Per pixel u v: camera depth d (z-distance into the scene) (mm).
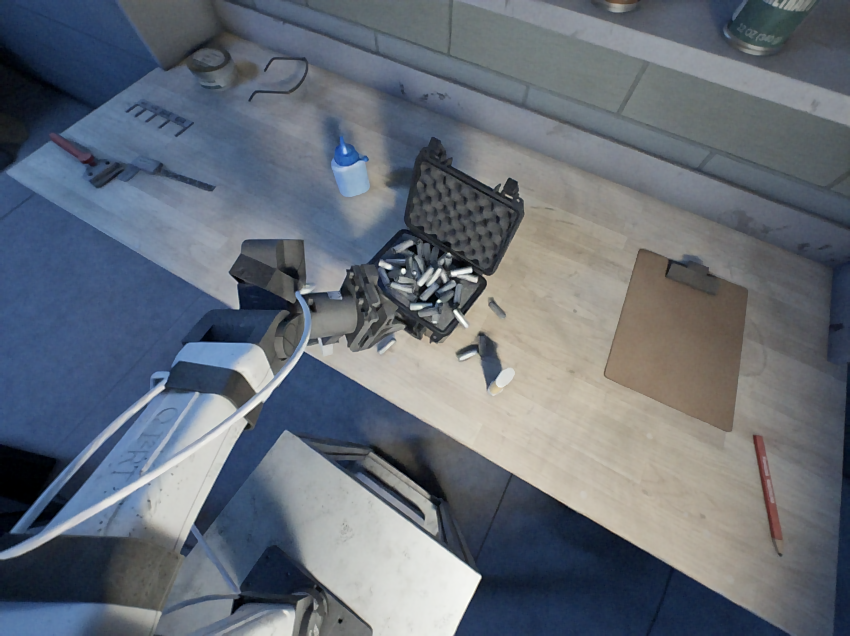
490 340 631
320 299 392
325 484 543
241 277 322
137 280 1660
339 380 1476
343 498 536
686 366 613
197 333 279
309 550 507
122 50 1427
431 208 593
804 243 695
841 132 544
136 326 1562
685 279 679
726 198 701
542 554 1229
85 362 1490
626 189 789
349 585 490
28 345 1517
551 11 399
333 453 818
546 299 668
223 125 855
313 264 692
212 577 491
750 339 640
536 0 399
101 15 1294
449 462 1350
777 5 325
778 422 579
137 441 201
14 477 1283
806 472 547
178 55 948
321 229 728
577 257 709
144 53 1363
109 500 160
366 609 479
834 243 667
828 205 634
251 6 917
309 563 500
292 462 556
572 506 531
